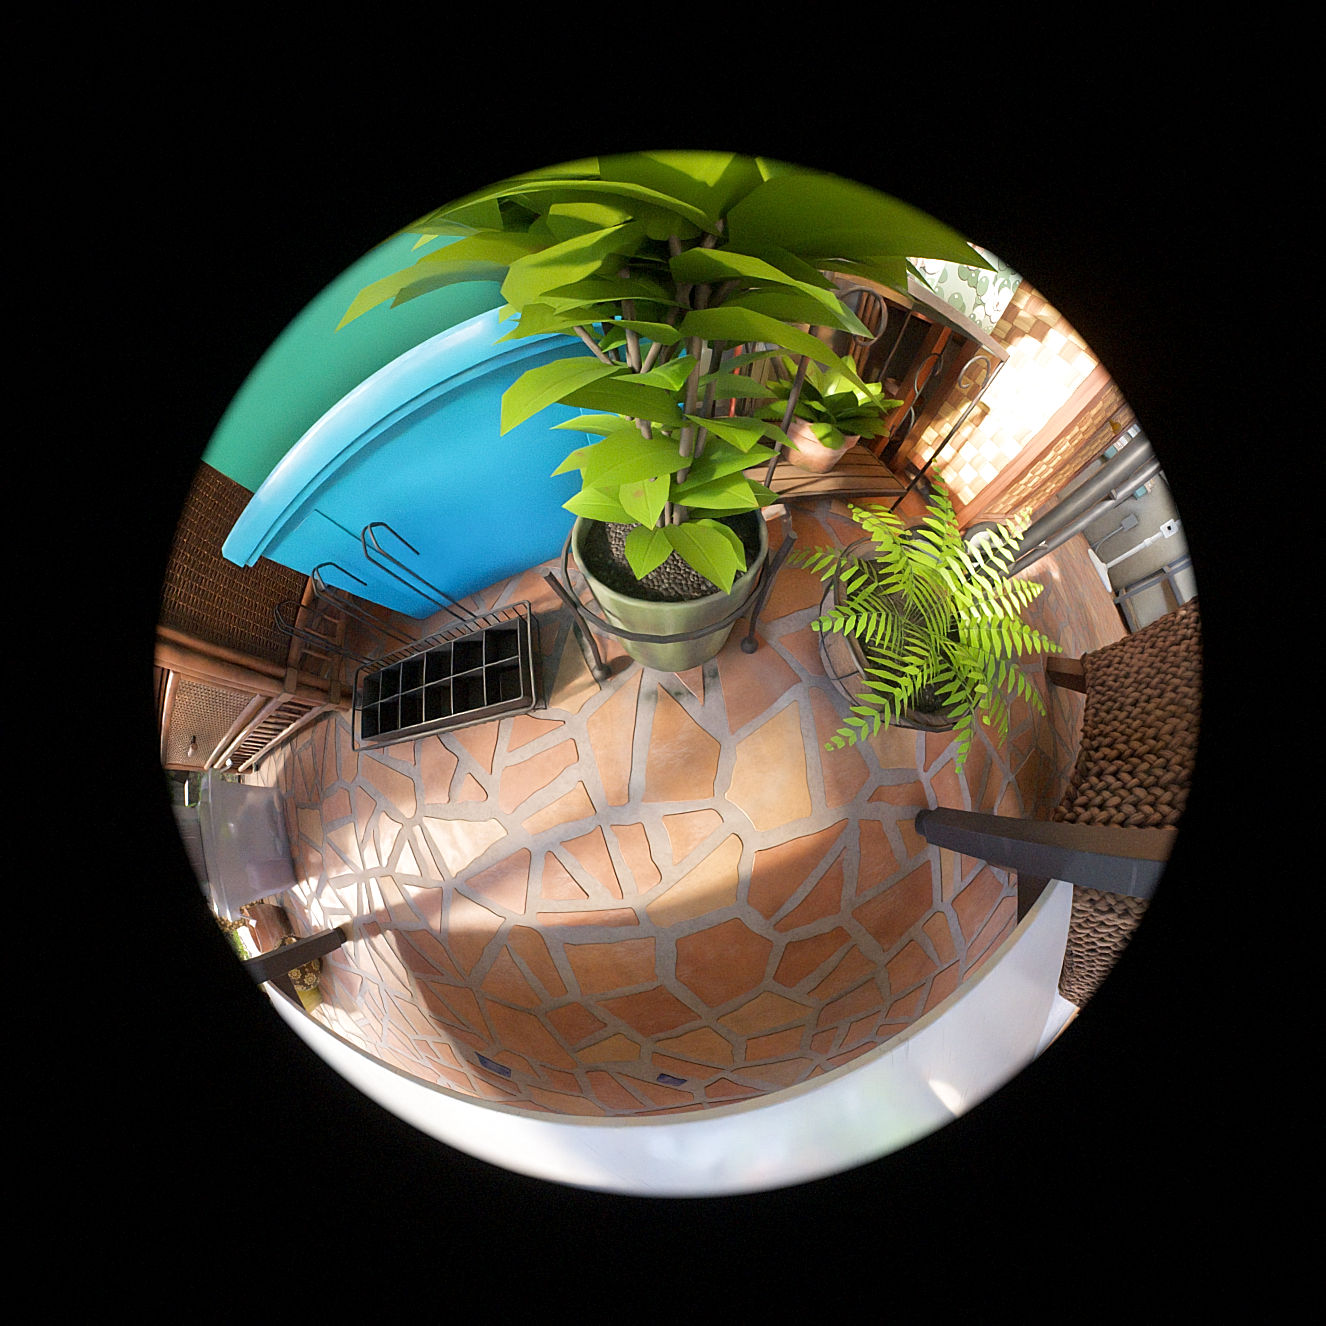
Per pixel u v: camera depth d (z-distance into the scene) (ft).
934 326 0.533
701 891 0.983
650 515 0.478
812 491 1.282
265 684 0.498
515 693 1.195
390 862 0.934
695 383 0.270
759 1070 0.604
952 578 0.725
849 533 1.495
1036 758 1.054
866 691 0.771
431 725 1.069
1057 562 1.690
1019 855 0.436
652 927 0.935
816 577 1.390
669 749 1.154
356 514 0.544
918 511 1.619
